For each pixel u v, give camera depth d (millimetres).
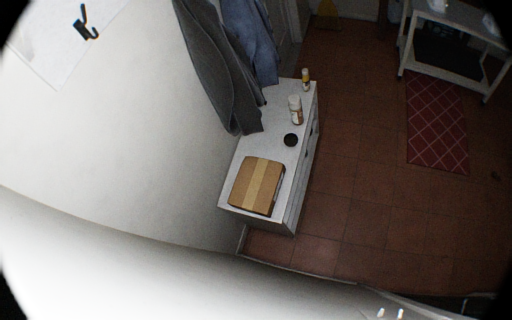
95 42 426
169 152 791
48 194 385
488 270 1079
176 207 879
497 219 1199
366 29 2235
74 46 363
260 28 884
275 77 1107
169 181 817
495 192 1283
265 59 1009
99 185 531
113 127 548
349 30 2274
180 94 784
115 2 417
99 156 520
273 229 1420
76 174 458
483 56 1448
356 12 2256
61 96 383
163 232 820
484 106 1570
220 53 686
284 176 1147
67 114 409
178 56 724
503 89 1554
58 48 327
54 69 334
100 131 510
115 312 140
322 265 1493
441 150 1560
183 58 751
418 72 1877
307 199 1699
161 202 790
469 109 1610
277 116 1286
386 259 1395
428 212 1429
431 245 1332
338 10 2324
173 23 655
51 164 388
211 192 1124
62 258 183
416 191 1513
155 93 670
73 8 322
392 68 1964
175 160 830
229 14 805
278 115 1287
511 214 1155
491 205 1262
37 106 330
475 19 1062
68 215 419
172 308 207
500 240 1125
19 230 166
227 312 257
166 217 827
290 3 1899
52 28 295
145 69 607
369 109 1857
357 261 1445
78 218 453
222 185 1221
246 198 1062
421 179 1534
